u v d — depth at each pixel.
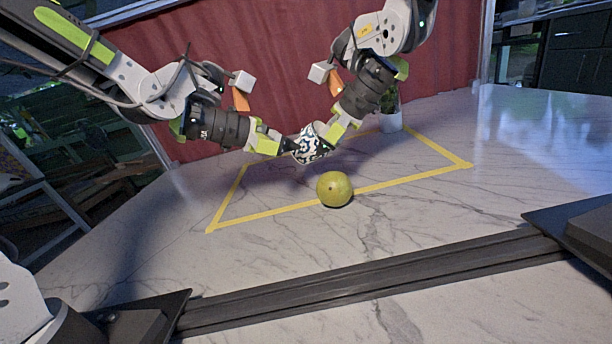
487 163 0.420
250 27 0.777
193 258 0.402
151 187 0.825
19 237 2.924
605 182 0.312
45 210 2.484
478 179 0.387
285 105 0.917
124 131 2.884
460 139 0.529
